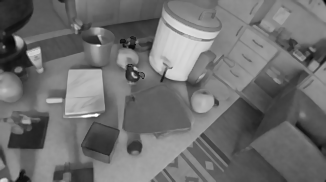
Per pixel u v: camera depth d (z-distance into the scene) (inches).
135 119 21.77
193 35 22.87
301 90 64.78
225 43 83.43
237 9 72.15
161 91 24.53
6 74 16.60
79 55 27.19
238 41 78.04
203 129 24.36
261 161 66.31
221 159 61.81
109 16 96.45
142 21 117.67
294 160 45.37
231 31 78.59
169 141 21.50
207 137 66.84
